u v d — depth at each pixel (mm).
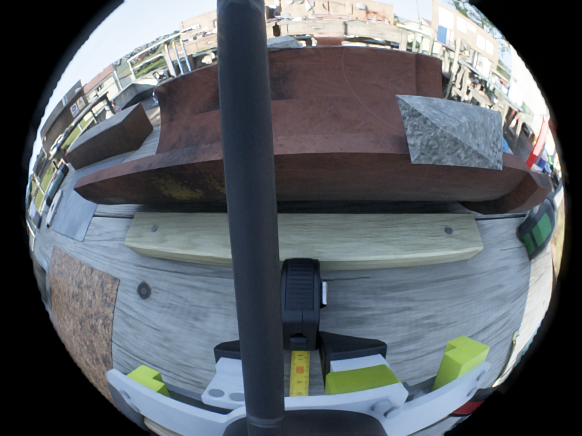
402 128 219
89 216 215
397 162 81
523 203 74
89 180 107
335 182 98
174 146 248
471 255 141
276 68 217
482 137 58
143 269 168
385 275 155
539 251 106
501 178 75
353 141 82
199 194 119
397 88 216
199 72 215
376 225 152
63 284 142
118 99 2402
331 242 147
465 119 56
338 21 1616
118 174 98
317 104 232
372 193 110
